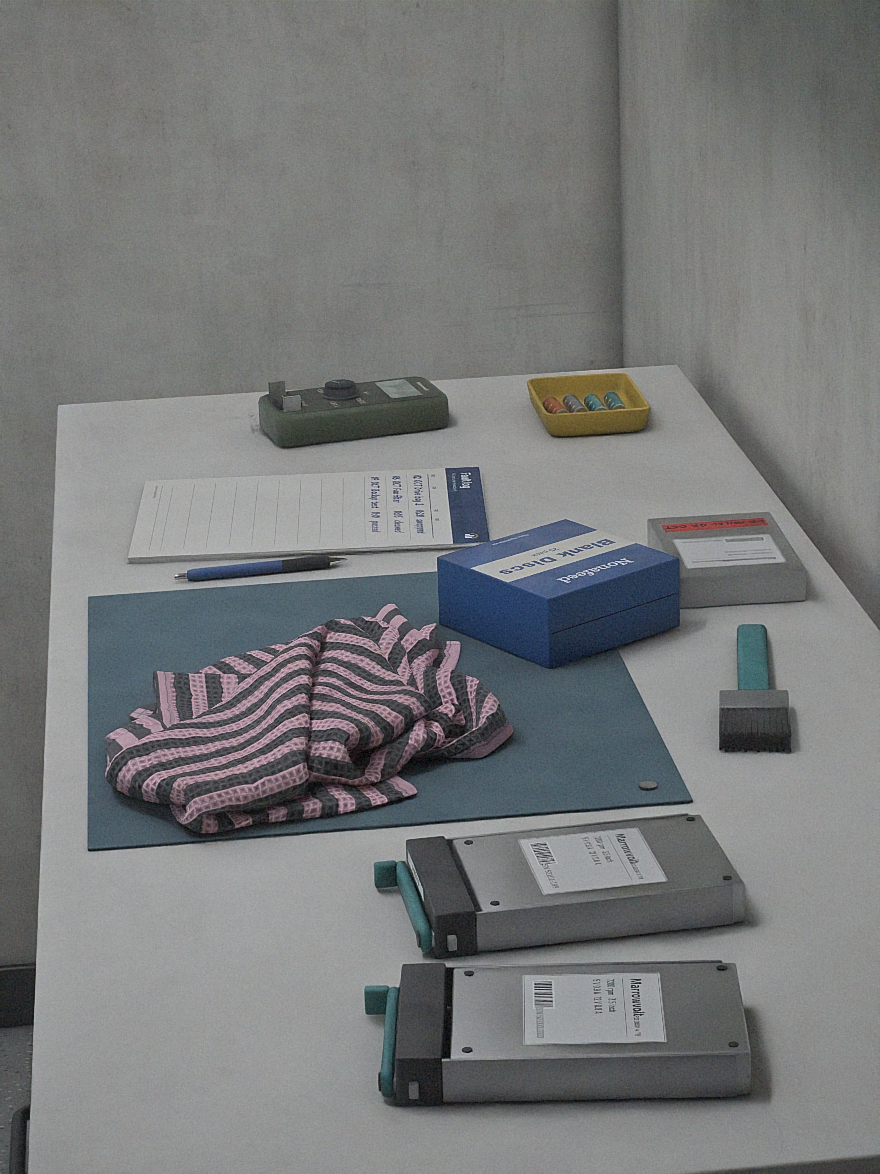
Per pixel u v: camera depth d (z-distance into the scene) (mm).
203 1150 1442
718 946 1636
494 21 3136
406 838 1791
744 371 2620
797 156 2351
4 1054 3394
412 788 1844
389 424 2630
